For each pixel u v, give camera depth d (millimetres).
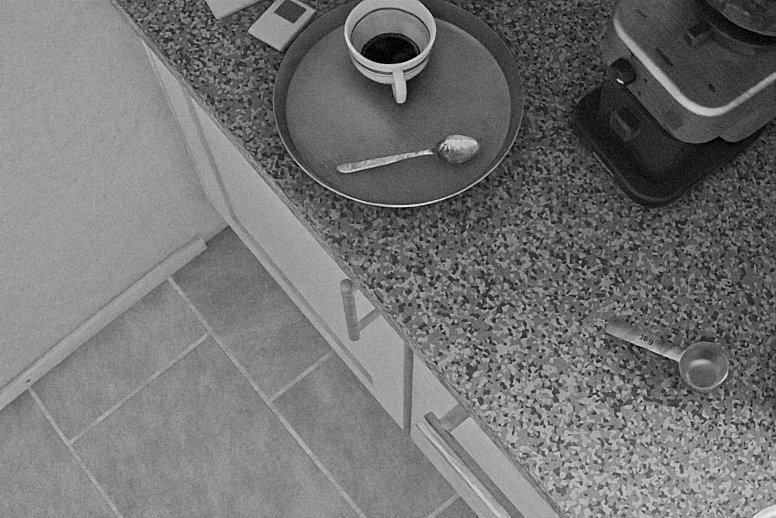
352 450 1719
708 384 818
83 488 1692
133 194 1518
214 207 1749
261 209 1350
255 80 911
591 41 927
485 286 849
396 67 842
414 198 871
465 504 1692
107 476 1700
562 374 826
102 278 1659
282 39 917
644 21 735
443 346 833
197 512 1683
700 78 720
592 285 850
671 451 806
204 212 1737
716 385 793
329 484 1701
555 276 853
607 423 813
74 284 1605
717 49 728
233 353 1771
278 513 1684
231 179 1396
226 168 1369
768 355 832
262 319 1791
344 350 1544
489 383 824
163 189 1572
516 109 887
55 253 1485
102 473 1701
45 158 1276
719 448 807
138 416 1734
